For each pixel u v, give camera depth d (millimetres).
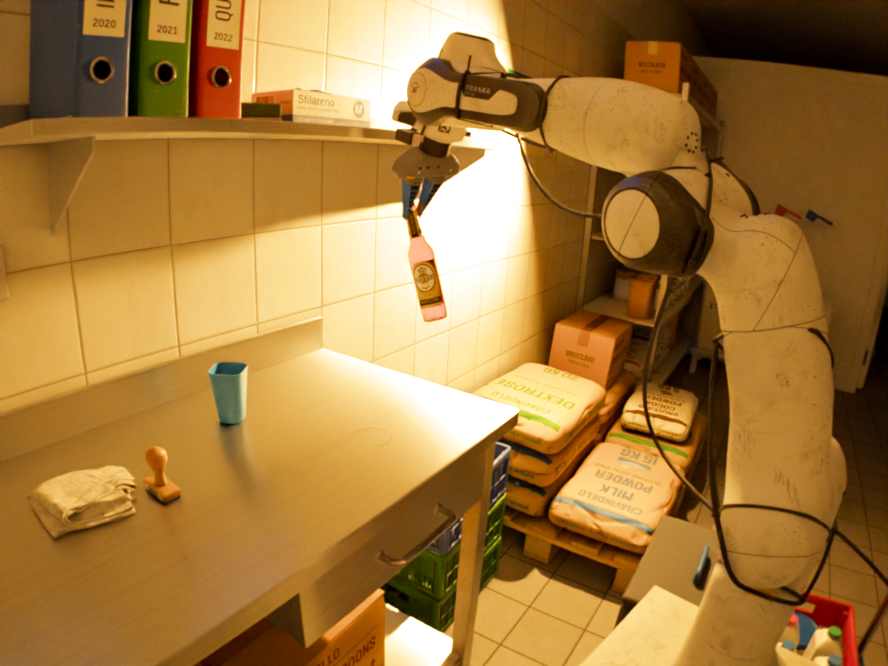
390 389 1153
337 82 1230
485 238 1975
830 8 3339
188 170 971
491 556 1779
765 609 512
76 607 508
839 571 1793
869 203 3254
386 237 1512
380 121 1364
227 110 767
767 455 470
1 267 708
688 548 1338
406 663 1229
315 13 1120
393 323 1622
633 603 1163
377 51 1313
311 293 1319
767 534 431
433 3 1445
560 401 2014
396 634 1319
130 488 719
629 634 747
